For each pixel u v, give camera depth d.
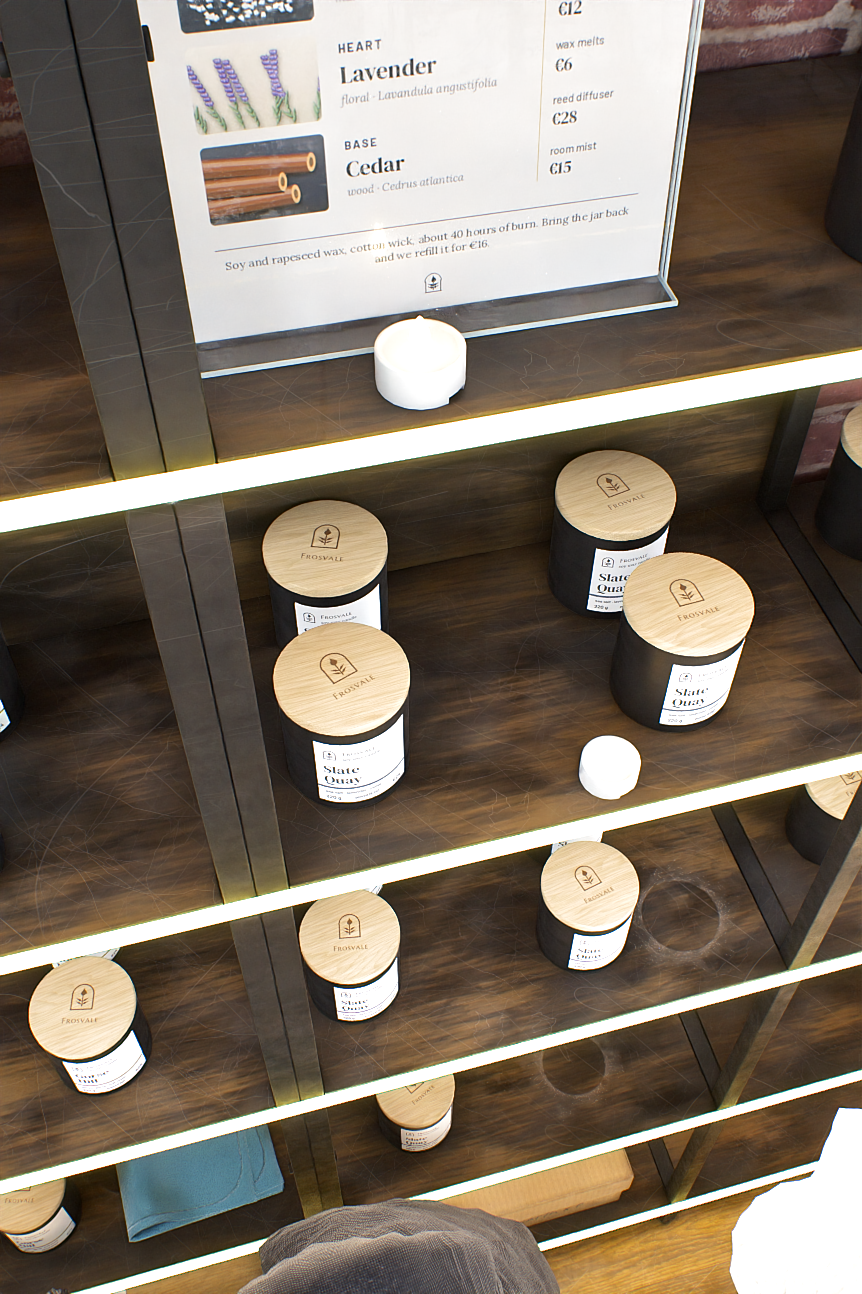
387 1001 1.072
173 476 0.499
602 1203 1.641
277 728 0.847
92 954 1.075
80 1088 1.026
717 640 0.780
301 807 0.808
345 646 0.775
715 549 0.955
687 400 0.540
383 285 0.545
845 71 0.709
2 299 0.570
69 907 0.763
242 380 0.535
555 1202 1.556
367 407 0.524
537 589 0.928
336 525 0.841
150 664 0.882
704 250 0.597
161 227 0.423
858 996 1.465
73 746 0.837
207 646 0.587
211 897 0.767
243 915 0.771
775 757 0.835
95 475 0.497
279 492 0.849
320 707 0.746
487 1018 1.083
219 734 0.640
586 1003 1.092
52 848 0.788
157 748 0.837
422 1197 1.322
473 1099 1.387
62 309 0.565
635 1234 1.715
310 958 1.019
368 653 0.772
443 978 1.105
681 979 1.106
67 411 0.521
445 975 1.107
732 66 0.726
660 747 0.839
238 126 0.481
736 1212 1.733
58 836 0.794
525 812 0.807
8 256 0.591
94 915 0.759
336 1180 1.217
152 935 0.760
